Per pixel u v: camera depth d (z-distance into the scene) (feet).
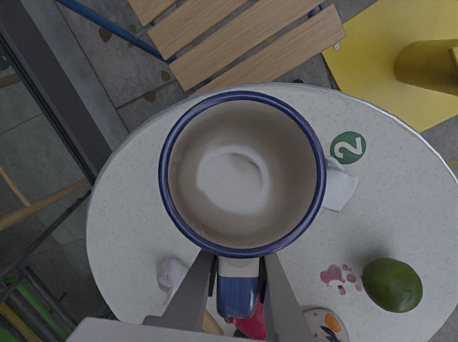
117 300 1.708
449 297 1.423
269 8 1.754
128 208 1.419
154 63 3.452
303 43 1.811
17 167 4.297
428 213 1.250
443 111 3.275
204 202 0.689
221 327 1.704
